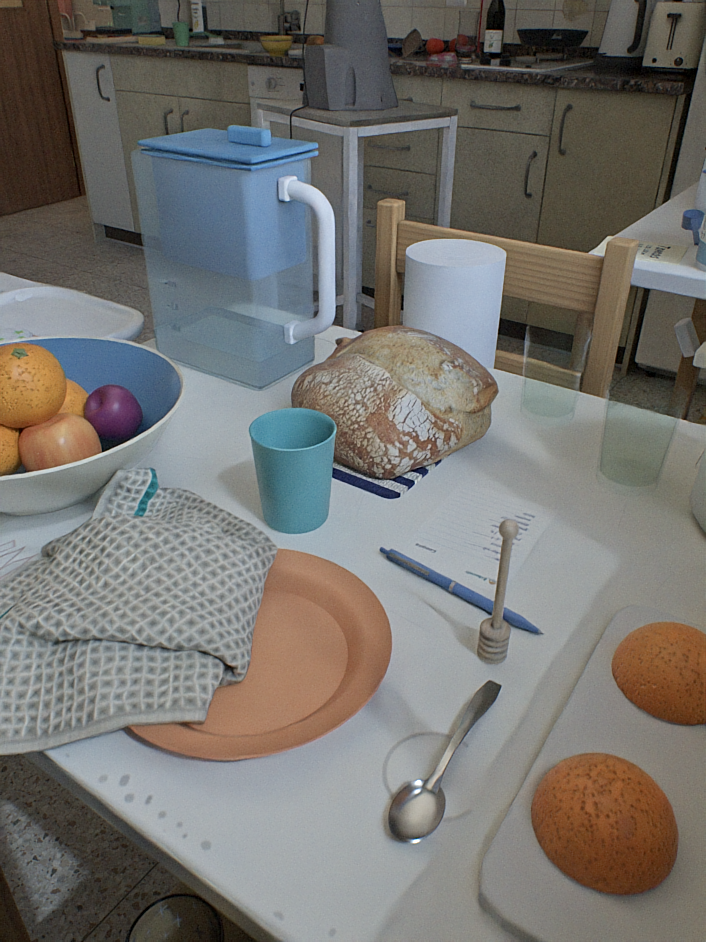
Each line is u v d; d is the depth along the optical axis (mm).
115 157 3614
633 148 2316
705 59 2083
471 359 741
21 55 4204
